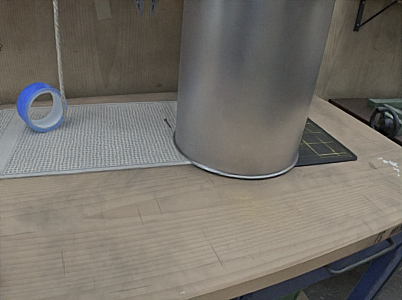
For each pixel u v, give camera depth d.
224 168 0.517
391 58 1.161
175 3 0.755
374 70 1.158
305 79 0.452
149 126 0.659
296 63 0.426
